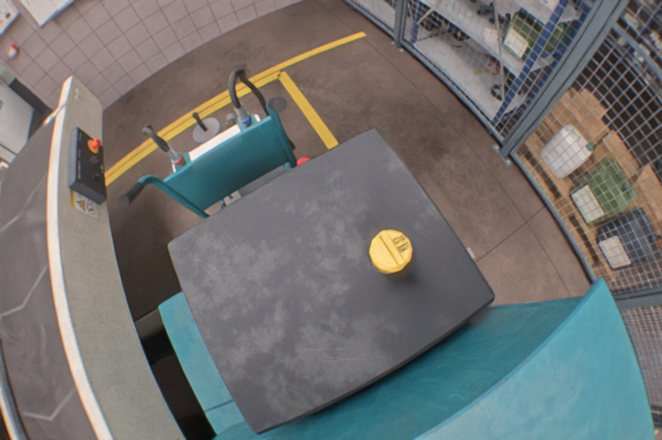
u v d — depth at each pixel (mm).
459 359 354
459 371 313
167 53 2082
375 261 369
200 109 1922
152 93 2064
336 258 450
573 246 1423
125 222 1669
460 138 1699
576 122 1406
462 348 389
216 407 684
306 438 350
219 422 663
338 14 2206
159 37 1887
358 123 1771
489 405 200
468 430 195
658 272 1272
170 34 1932
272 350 409
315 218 473
